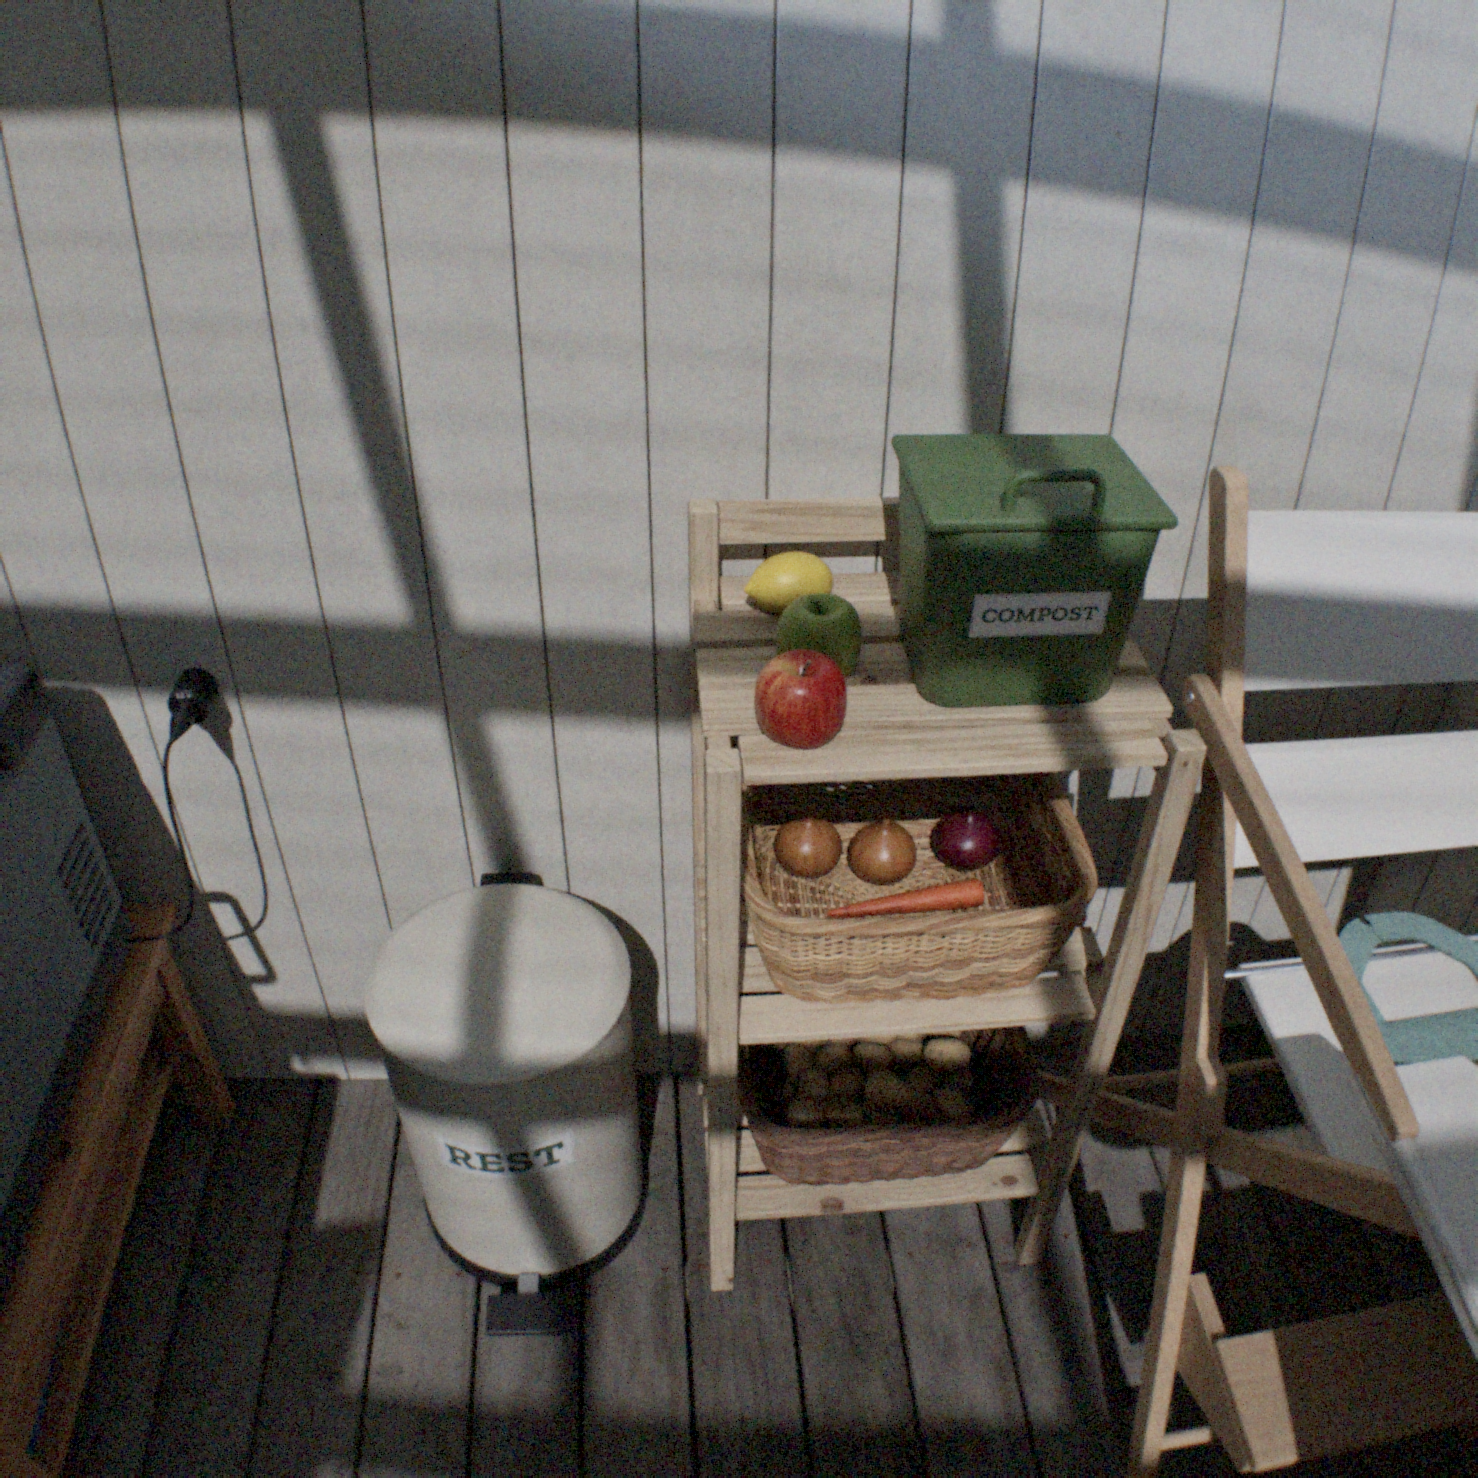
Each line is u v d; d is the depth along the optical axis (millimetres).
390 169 973
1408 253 1060
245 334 1042
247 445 1101
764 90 959
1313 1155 873
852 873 1283
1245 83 968
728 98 961
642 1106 1597
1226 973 1040
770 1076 1436
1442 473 1198
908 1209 1464
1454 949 1047
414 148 965
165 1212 1424
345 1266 1381
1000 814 1324
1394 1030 972
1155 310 1085
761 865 1286
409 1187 1481
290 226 992
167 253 993
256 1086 1600
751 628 1112
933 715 1003
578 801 1364
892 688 1035
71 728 1264
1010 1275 1381
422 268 1023
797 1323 1339
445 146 966
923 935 1082
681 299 1057
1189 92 972
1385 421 1160
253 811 1344
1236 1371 966
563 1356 1298
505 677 1266
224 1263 1371
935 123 982
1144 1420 1096
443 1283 1370
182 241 989
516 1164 1221
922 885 1269
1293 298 1083
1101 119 984
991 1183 1318
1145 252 1054
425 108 947
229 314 1030
